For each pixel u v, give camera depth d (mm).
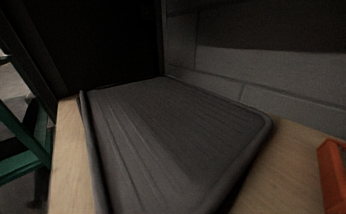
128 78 560
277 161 186
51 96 405
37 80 369
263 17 262
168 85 428
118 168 155
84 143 218
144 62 582
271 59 275
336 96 221
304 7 215
